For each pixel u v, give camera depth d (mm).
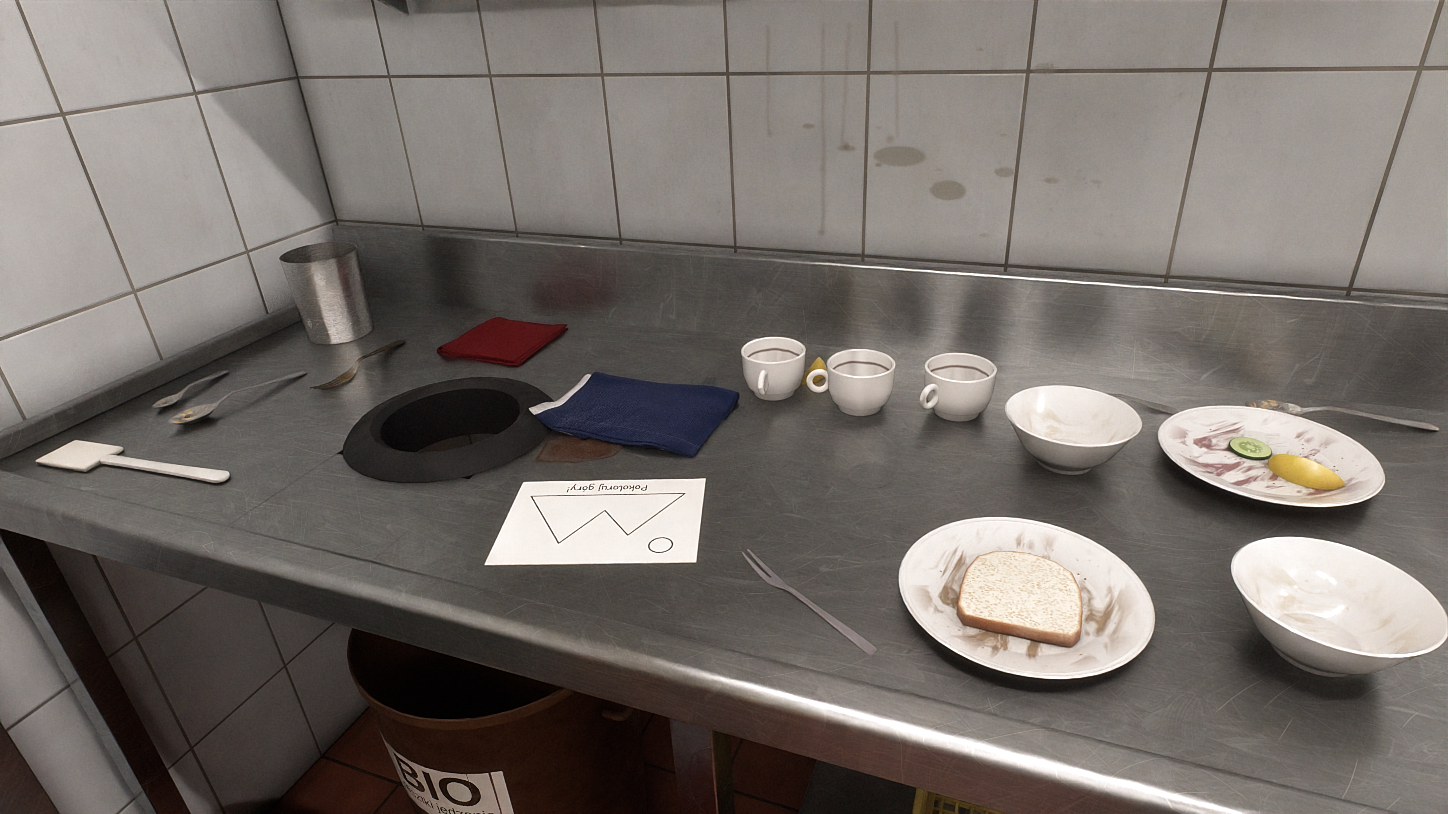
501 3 1235
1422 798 549
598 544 836
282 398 1177
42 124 1086
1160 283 1053
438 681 1412
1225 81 956
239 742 1499
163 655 1340
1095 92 1009
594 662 669
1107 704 630
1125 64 984
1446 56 877
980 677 659
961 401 996
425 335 1364
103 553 892
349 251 1376
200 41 1266
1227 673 651
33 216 1090
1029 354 1143
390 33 1327
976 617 689
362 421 1070
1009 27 1011
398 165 1440
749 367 1075
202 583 844
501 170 1368
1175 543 796
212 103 1296
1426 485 861
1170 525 822
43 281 1110
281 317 1412
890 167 1138
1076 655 659
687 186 1260
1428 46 878
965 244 1148
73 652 1137
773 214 1230
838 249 1218
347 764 1668
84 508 888
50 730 1193
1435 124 906
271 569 787
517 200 1383
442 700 1427
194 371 1277
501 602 721
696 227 1286
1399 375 991
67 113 1111
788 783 1581
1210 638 685
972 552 783
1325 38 906
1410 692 626
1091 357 1114
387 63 1354
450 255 1435
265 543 816
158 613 1323
